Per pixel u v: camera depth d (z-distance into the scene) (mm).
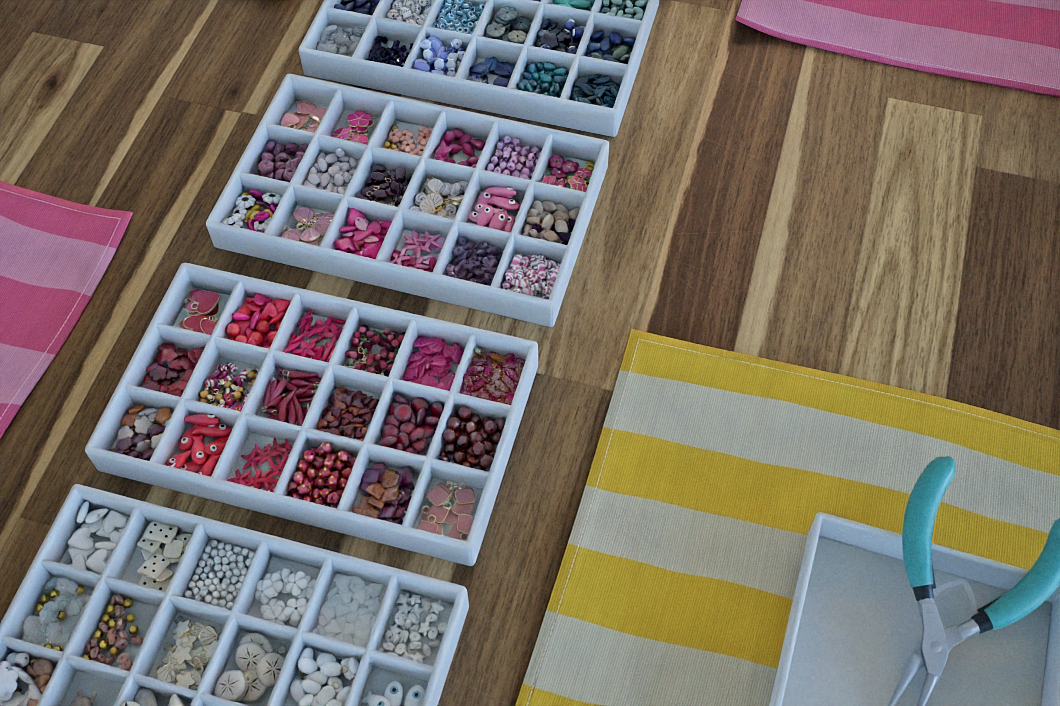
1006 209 756
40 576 622
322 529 650
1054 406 683
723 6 853
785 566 634
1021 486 656
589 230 752
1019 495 653
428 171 763
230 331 696
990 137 787
